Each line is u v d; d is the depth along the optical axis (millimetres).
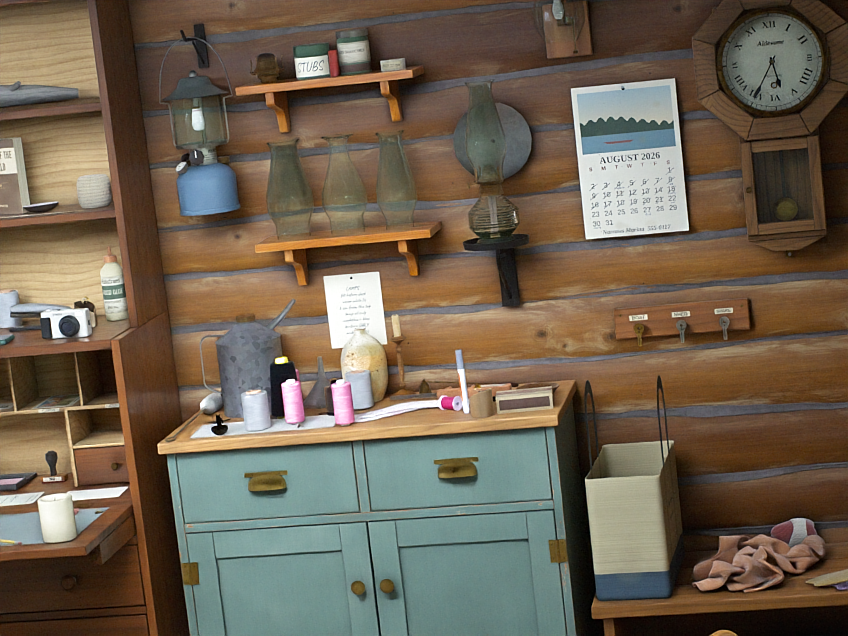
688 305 5163
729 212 5132
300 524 5038
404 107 5220
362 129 5244
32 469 5498
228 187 5176
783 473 5221
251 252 5339
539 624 4982
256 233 5331
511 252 5226
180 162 5342
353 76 5072
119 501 5112
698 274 5169
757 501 5233
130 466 5049
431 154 5230
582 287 5221
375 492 4996
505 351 5278
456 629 5024
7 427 5491
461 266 5262
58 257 5397
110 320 5281
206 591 5102
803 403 5187
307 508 5029
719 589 4940
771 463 5219
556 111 5162
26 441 5489
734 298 5165
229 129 5298
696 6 5069
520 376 5281
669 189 5131
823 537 5226
